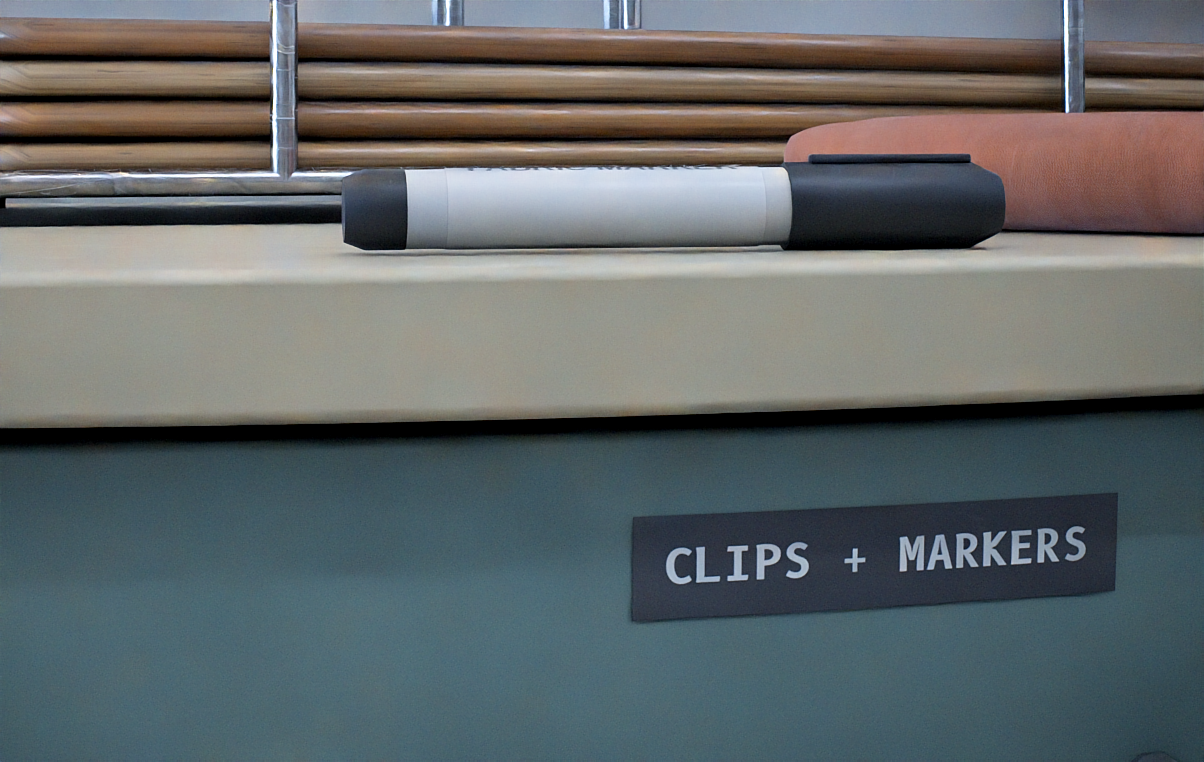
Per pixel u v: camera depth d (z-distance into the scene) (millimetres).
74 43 710
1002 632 485
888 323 467
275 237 607
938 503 482
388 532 463
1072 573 487
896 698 482
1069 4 753
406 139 797
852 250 511
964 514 483
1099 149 577
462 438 466
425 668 465
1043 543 486
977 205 509
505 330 454
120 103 717
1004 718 486
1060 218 591
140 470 455
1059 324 474
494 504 467
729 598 475
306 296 448
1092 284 475
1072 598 488
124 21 716
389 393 451
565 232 502
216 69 718
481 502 466
